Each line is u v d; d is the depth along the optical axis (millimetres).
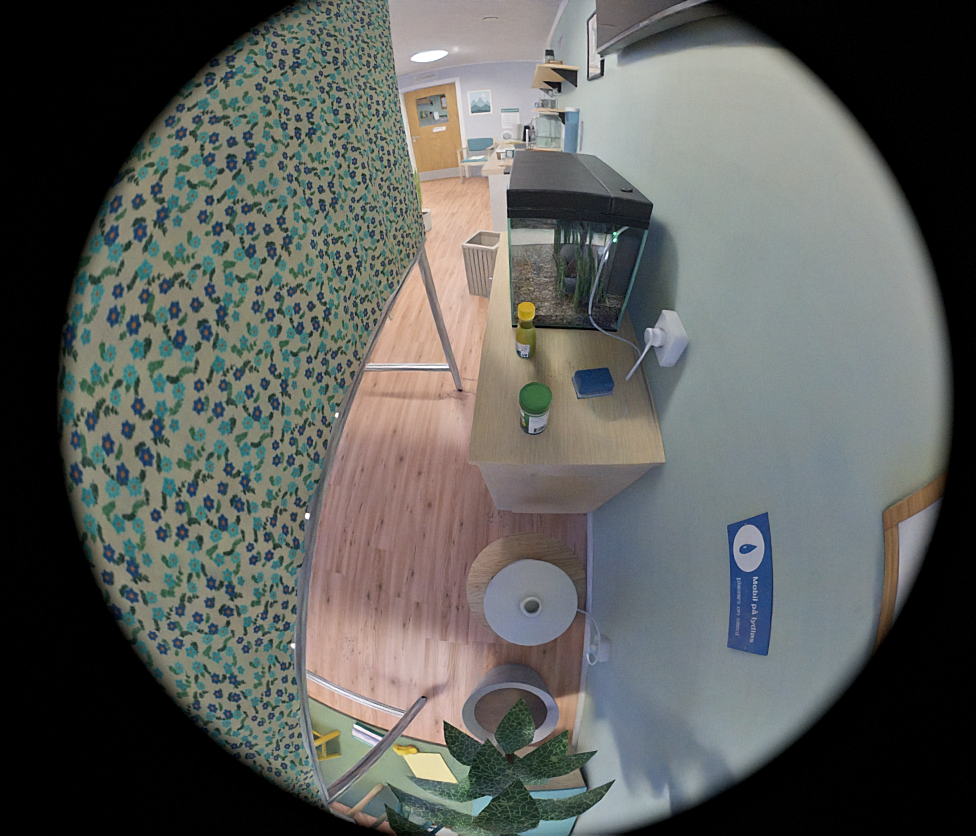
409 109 2884
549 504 990
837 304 121
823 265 127
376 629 902
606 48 294
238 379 227
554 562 733
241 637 143
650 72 270
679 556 417
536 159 625
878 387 77
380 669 783
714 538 326
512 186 445
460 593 1020
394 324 1917
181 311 131
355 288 476
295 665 213
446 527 1185
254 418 255
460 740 286
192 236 117
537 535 781
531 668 804
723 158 226
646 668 378
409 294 2103
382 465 1353
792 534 171
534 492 825
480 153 3741
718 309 352
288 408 324
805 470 173
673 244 466
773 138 111
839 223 83
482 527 1182
